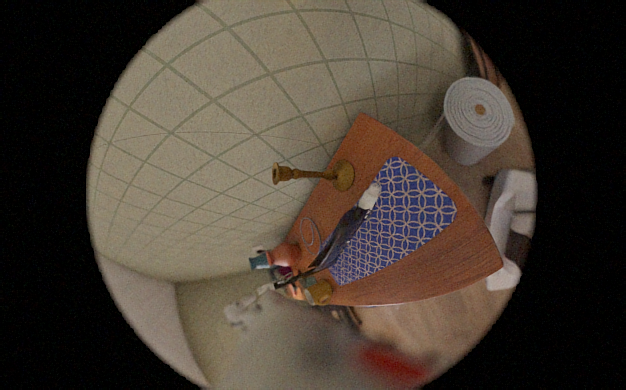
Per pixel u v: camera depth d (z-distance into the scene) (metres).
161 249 0.358
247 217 0.478
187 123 0.150
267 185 0.387
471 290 0.291
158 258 0.395
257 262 0.622
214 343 0.654
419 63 0.183
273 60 0.139
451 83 0.252
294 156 0.342
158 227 0.269
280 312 0.057
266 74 0.155
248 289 1.433
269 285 0.264
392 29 0.104
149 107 0.080
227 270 1.130
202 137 0.187
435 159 0.602
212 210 0.356
